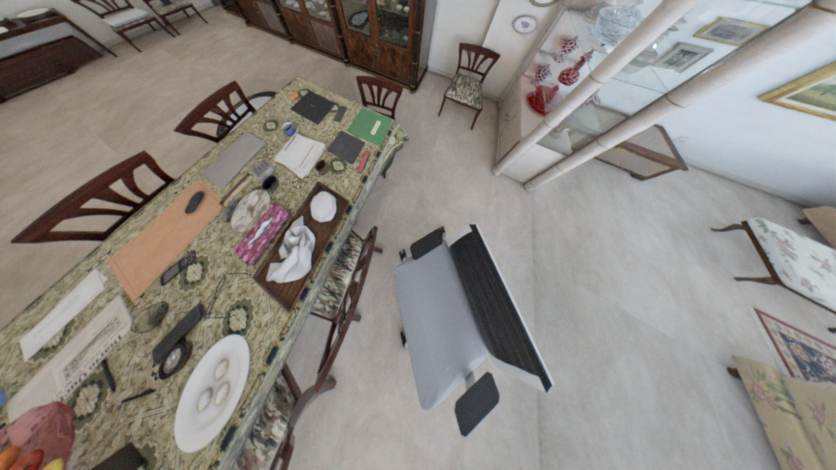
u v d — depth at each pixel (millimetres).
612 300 1486
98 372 818
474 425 814
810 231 1851
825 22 597
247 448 846
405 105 2678
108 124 2305
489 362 1271
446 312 1124
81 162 2005
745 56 729
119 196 1276
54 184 1860
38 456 613
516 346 810
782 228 1517
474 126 2493
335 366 1237
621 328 1393
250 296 981
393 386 1197
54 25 2774
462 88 2363
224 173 1353
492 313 923
